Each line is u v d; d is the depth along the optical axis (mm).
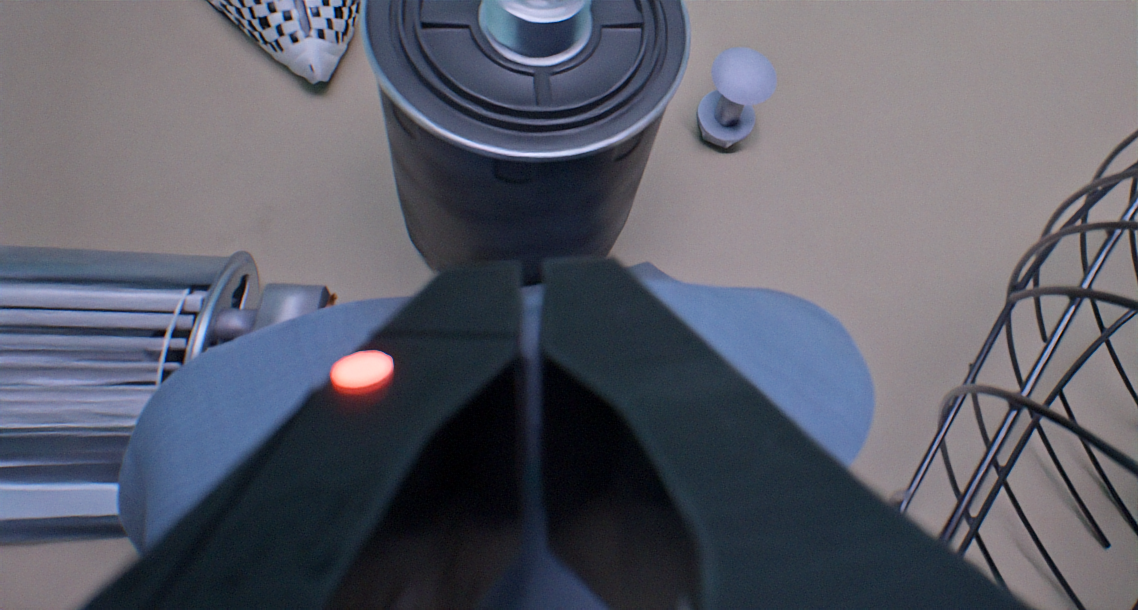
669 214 351
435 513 86
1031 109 435
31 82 304
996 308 378
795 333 161
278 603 65
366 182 321
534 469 122
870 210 380
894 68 420
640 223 346
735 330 145
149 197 299
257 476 76
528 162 223
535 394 103
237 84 323
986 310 376
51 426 239
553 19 217
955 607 69
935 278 375
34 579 250
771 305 168
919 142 405
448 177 235
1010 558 332
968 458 344
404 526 79
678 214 352
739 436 85
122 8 324
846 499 78
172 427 226
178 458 222
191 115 314
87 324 234
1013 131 425
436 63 218
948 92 423
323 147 322
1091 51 465
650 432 84
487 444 92
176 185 303
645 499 84
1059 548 340
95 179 297
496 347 95
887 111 407
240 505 73
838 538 74
